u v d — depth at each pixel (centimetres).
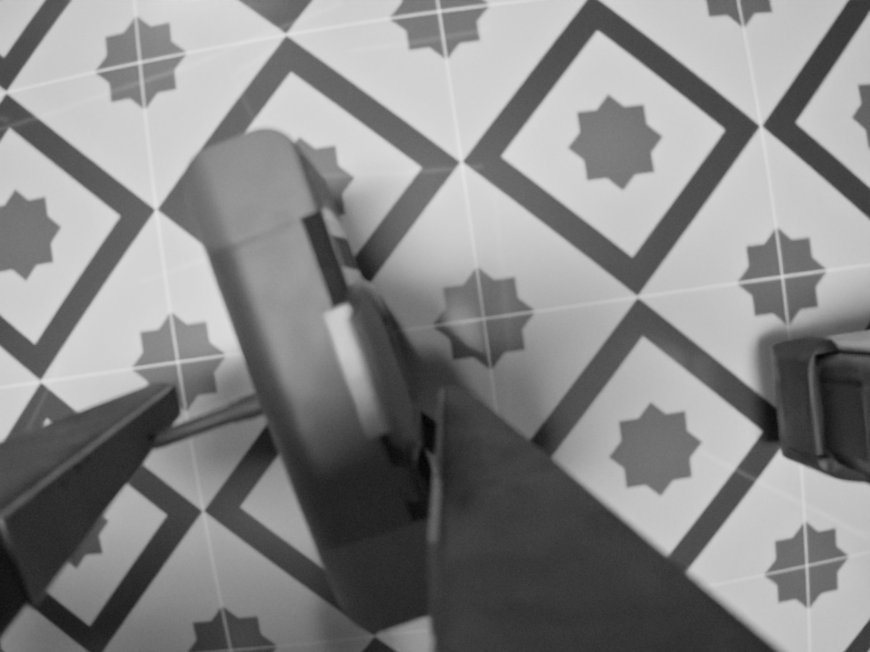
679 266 17.7
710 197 17.6
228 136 17.7
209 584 18.2
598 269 17.7
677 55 17.5
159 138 17.7
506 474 8.8
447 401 11.9
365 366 6.7
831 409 14.2
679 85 17.5
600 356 17.8
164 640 18.2
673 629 5.5
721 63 17.5
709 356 17.8
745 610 18.1
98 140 17.7
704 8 17.4
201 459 18.0
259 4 17.5
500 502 8.0
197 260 17.8
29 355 17.9
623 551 6.8
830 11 17.4
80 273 17.8
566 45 17.5
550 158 17.6
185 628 18.2
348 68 17.6
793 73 17.5
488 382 17.9
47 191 17.7
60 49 17.6
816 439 14.6
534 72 17.5
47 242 17.8
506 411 17.9
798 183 17.6
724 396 17.8
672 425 17.9
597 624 5.7
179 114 17.6
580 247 17.7
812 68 17.5
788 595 18.1
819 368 14.5
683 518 18.0
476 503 8.0
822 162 17.6
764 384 17.8
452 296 17.8
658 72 17.5
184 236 17.8
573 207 17.7
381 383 6.7
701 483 18.0
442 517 7.8
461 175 17.7
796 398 15.2
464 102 17.6
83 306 17.9
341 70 17.6
